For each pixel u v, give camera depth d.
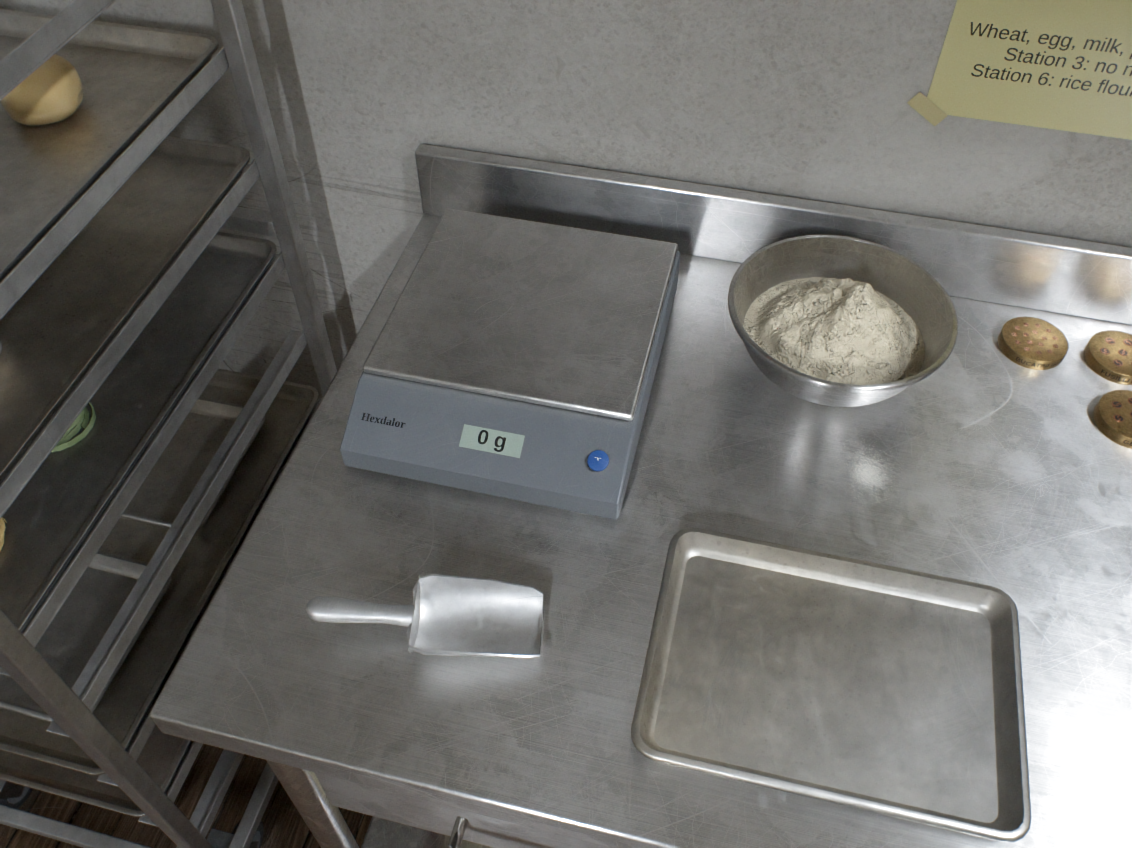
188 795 1.699
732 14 1.039
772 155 1.155
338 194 1.366
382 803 0.948
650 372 1.030
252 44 1.103
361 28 1.159
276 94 1.262
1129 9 0.937
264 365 1.706
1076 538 0.972
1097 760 0.823
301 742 0.833
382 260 1.443
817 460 1.037
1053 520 0.986
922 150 1.103
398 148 1.280
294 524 0.981
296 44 1.197
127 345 1.019
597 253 1.131
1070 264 1.131
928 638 0.895
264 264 1.300
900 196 1.154
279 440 1.516
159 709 0.852
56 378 0.987
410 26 1.142
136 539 1.394
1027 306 1.190
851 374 1.039
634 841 0.784
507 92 1.177
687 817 0.792
